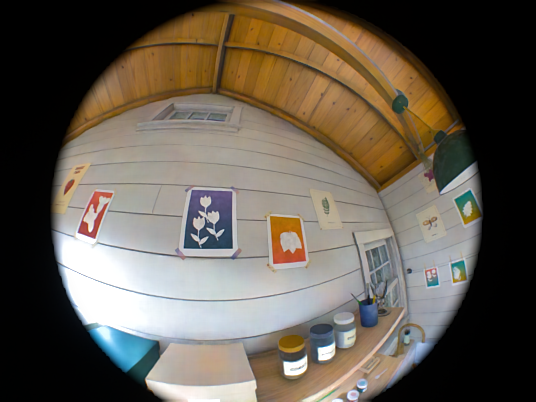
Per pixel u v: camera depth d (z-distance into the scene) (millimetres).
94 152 286
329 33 117
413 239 642
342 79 527
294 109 992
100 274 167
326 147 1031
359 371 181
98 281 153
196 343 211
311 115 967
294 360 160
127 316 160
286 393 90
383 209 942
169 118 680
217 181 486
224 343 238
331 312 375
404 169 771
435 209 462
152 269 269
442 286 283
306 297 383
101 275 168
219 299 305
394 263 705
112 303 151
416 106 358
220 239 390
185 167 466
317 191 655
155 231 321
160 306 229
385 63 278
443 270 319
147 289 235
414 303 464
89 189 233
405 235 724
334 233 561
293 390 96
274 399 76
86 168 240
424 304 372
